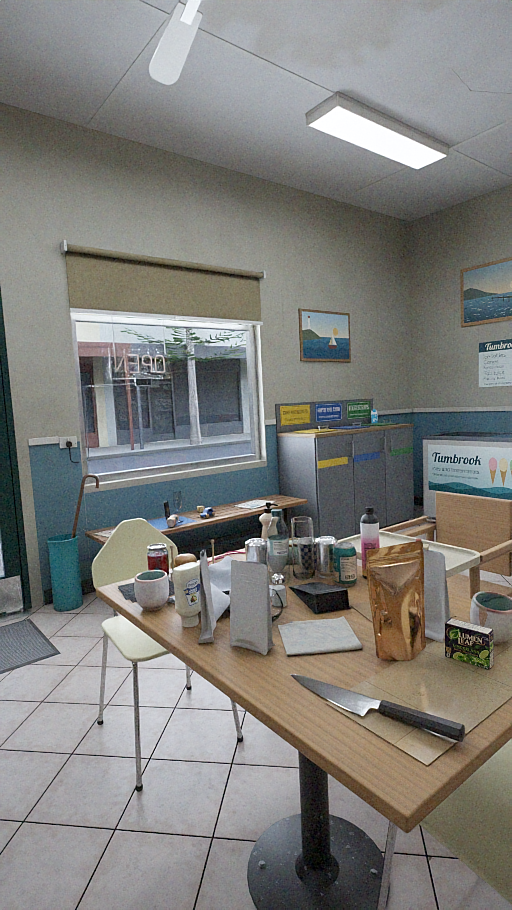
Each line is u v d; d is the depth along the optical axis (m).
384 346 5.317
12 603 3.207
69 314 3.326
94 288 3.398
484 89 3.126
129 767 1.789
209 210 3.933
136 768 1.679
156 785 1.698
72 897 1.322
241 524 4.287
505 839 0.924
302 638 1.118
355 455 4.379
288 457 4.369
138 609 1.333
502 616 1.017
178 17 1.950
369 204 4.918
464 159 4.059
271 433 4.436
